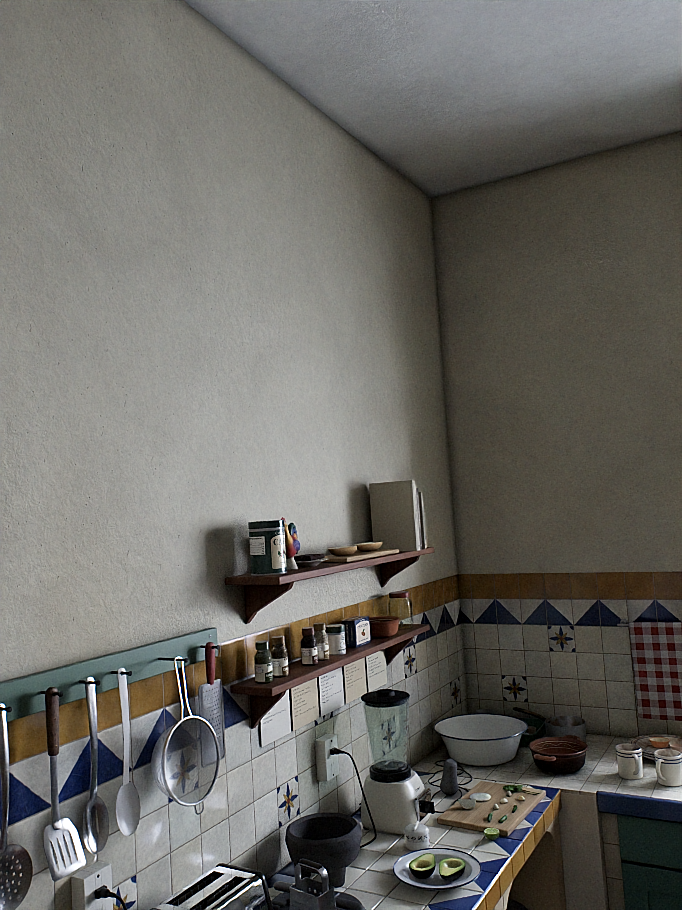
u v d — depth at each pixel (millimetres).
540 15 2230
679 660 2883
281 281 2364
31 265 1562
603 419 3114
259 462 2180
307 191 2550
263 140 2347
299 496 2344
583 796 2514
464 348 3411
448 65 2454
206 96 2119
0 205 1511
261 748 2069
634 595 3036
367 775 2547
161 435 1844
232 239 2163
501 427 3319
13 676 1443
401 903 1881
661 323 3019
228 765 1948
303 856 1963
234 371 2117
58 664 1532
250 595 2053
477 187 3405
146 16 1934
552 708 3177
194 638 1852
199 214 2045
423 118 2780
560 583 3176
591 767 2724
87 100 1735
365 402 2776
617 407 3090
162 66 1970
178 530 1866
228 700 1969
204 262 2046
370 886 1973
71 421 1614
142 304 1828
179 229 1969
